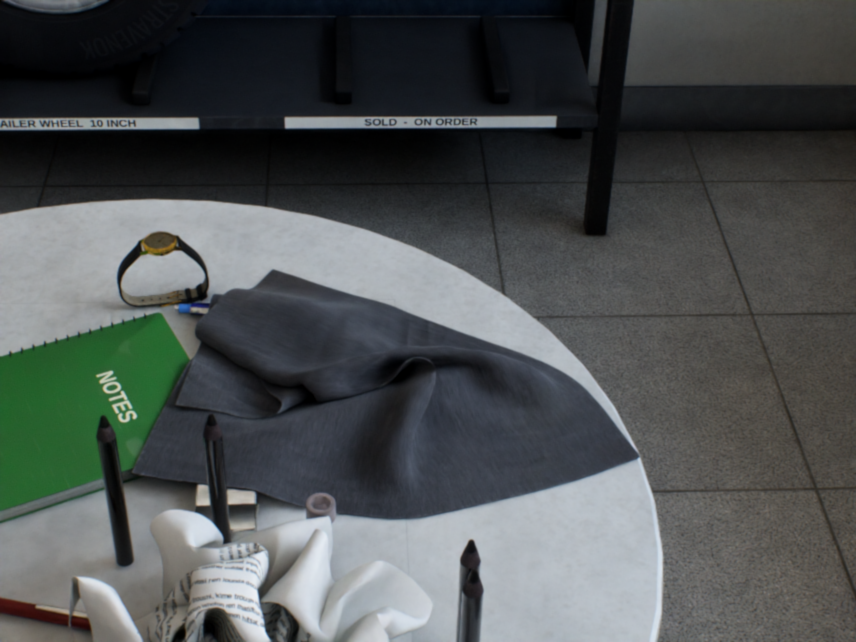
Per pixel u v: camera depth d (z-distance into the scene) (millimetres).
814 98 2300
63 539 891
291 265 1125
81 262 1121
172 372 1001
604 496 932
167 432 951
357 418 962
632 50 2241
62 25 1937
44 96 1966
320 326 1039
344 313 1058
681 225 2112
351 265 1127
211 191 2154
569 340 1892
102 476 832
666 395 1809
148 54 1973
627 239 2080
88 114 1930
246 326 1040
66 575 868
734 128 2327
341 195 2154
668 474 1697
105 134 2276
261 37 2118
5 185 2153
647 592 869
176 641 786
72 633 786
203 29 2134
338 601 784
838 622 1525
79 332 1036
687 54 2250
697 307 1956
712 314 1944
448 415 984
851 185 2210
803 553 1602
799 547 1609
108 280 1104
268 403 990
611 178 2026
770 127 2329
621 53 1905
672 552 1599
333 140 2278
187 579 765
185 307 1066
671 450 1730
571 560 888
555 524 911
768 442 1745
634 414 1780
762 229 2109
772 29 2231
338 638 815
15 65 1971
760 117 2317
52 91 1977
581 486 939
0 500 900
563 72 2056
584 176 2212
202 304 1065
